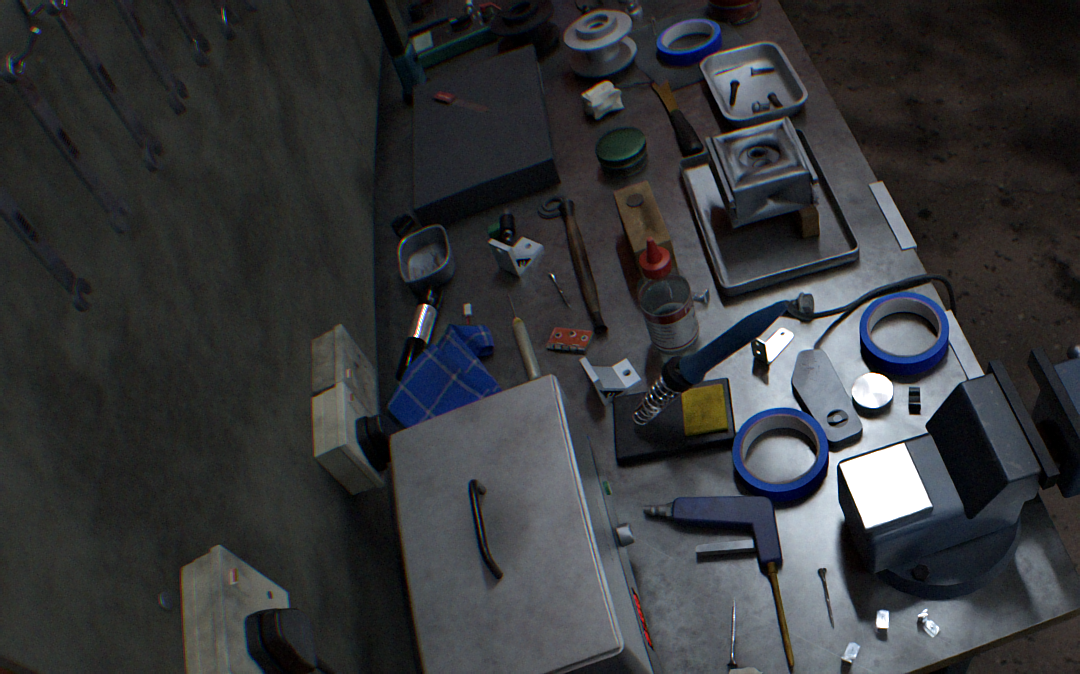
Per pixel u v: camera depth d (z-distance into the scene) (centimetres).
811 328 100.7
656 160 110.1
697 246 104.5
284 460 61.6
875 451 82.2
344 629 65.4
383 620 74.9
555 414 72.8
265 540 55.1
